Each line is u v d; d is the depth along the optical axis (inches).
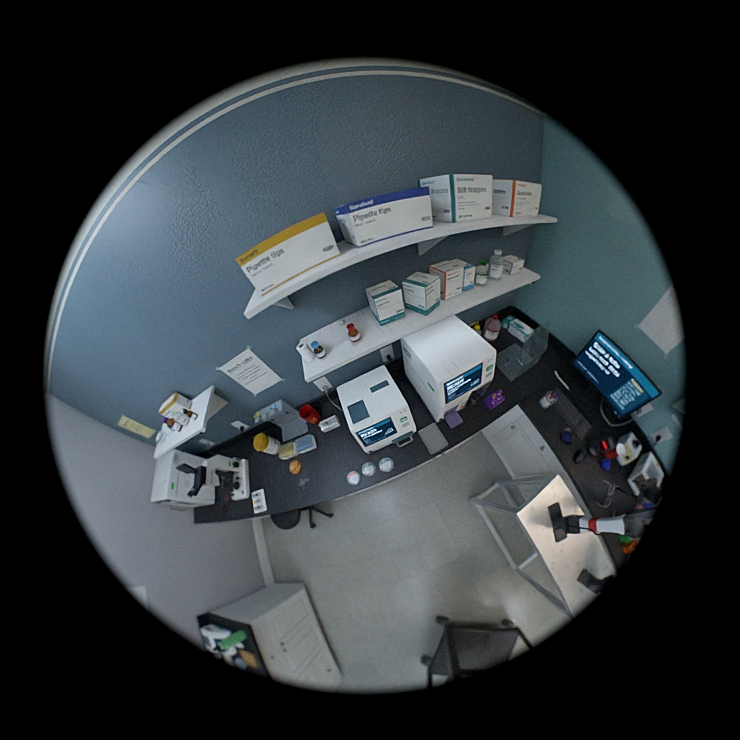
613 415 19.54
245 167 9.49
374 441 32.51
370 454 36.52
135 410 23.32
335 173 13.45
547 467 27.33
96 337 10.54
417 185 16.54
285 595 31.53
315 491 34.37
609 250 11.15
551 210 17.59
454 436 33.44
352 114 7.72
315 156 11.18
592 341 20.33
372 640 22.97
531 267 31.57
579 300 22.86
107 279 8.03
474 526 42.35
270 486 37.24
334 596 36.94
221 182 9.57
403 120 8.83
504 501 43.44
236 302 21.35
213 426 38.89
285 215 15.69
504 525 38.59
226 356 26.91
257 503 34.79
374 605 32.86
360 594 36.47
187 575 19.12
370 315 28.71
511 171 14.34
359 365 42.08
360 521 54.37
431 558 40.10
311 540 52.79
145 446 30.86
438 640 18.74
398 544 46.13
